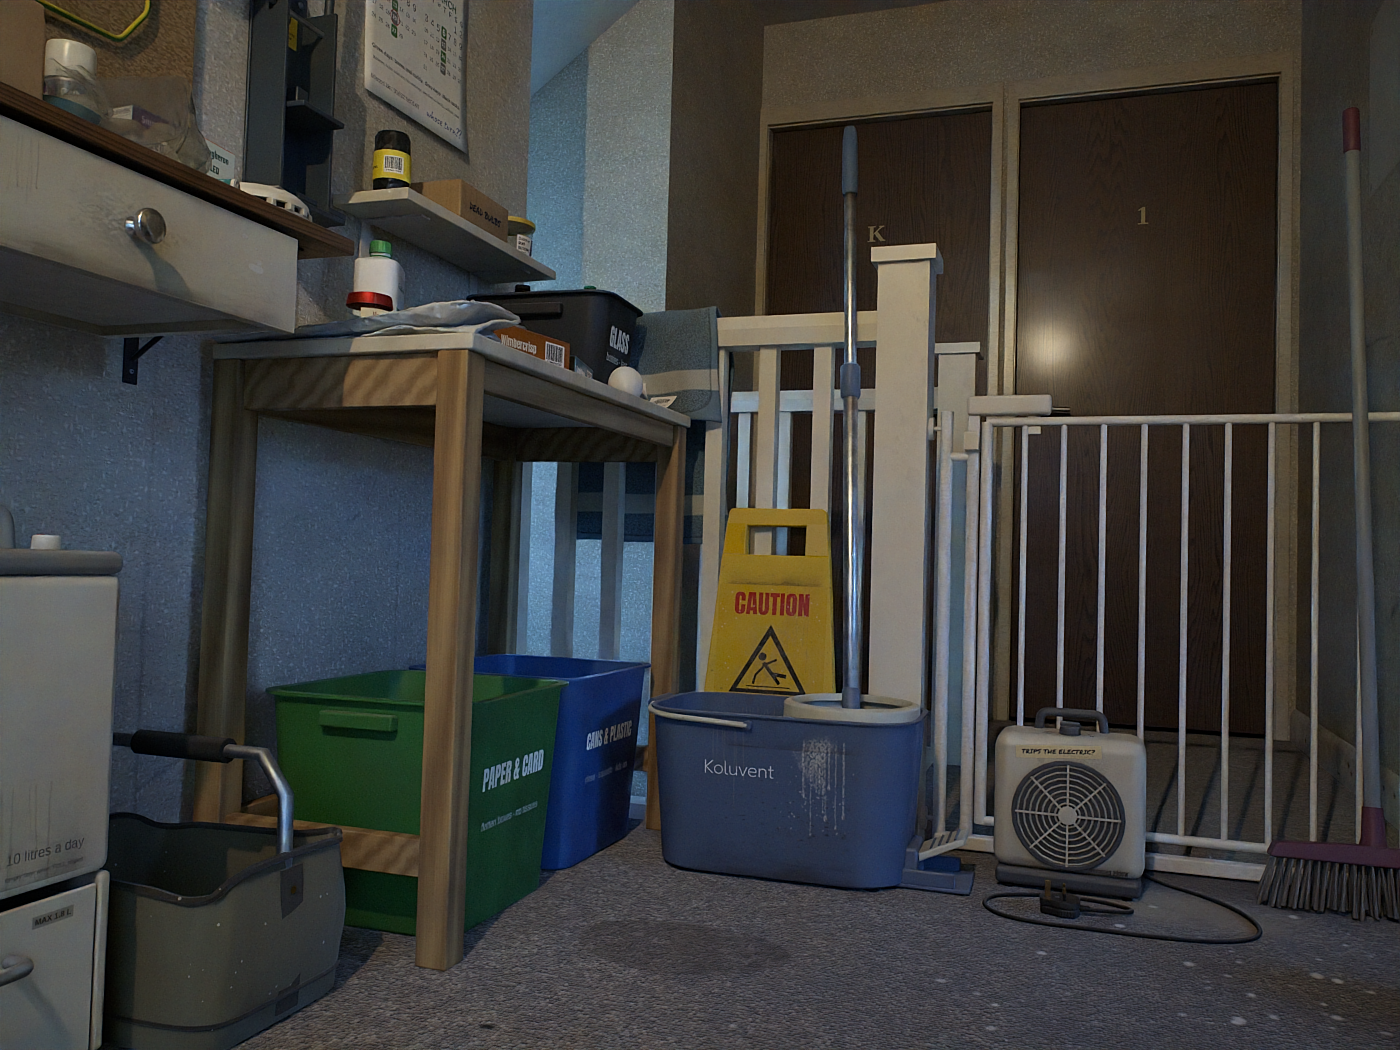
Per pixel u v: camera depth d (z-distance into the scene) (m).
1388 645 2.293
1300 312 3.289
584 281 3.105
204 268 1.080
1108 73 3.502
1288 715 3.272
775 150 3.907
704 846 1.701
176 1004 1.046
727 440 2.104
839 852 1.636
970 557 1.904
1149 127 3.508
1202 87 3.452
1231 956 1.409
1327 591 2.869
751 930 1.456
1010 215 3.581
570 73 3.148
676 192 3.093
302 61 1.603
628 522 2.152
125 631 1.331
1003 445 3.555
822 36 3.829
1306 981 1.329
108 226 0.974
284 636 1.597
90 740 0.980
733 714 1.677
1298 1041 1.157
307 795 1.437
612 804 1.852
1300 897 1.606
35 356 1.211
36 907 0.932
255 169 1.497
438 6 1.947
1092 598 3.500
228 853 1.299
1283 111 3.334
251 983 1.076
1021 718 1.871
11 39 0.888
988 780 2.526
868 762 1.622
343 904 1.221
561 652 2.140
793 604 1.956
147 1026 1.051
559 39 3.043
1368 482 1.686
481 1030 1.127
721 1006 1.205
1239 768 2.776
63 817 0.955
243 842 1.290
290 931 1.131
